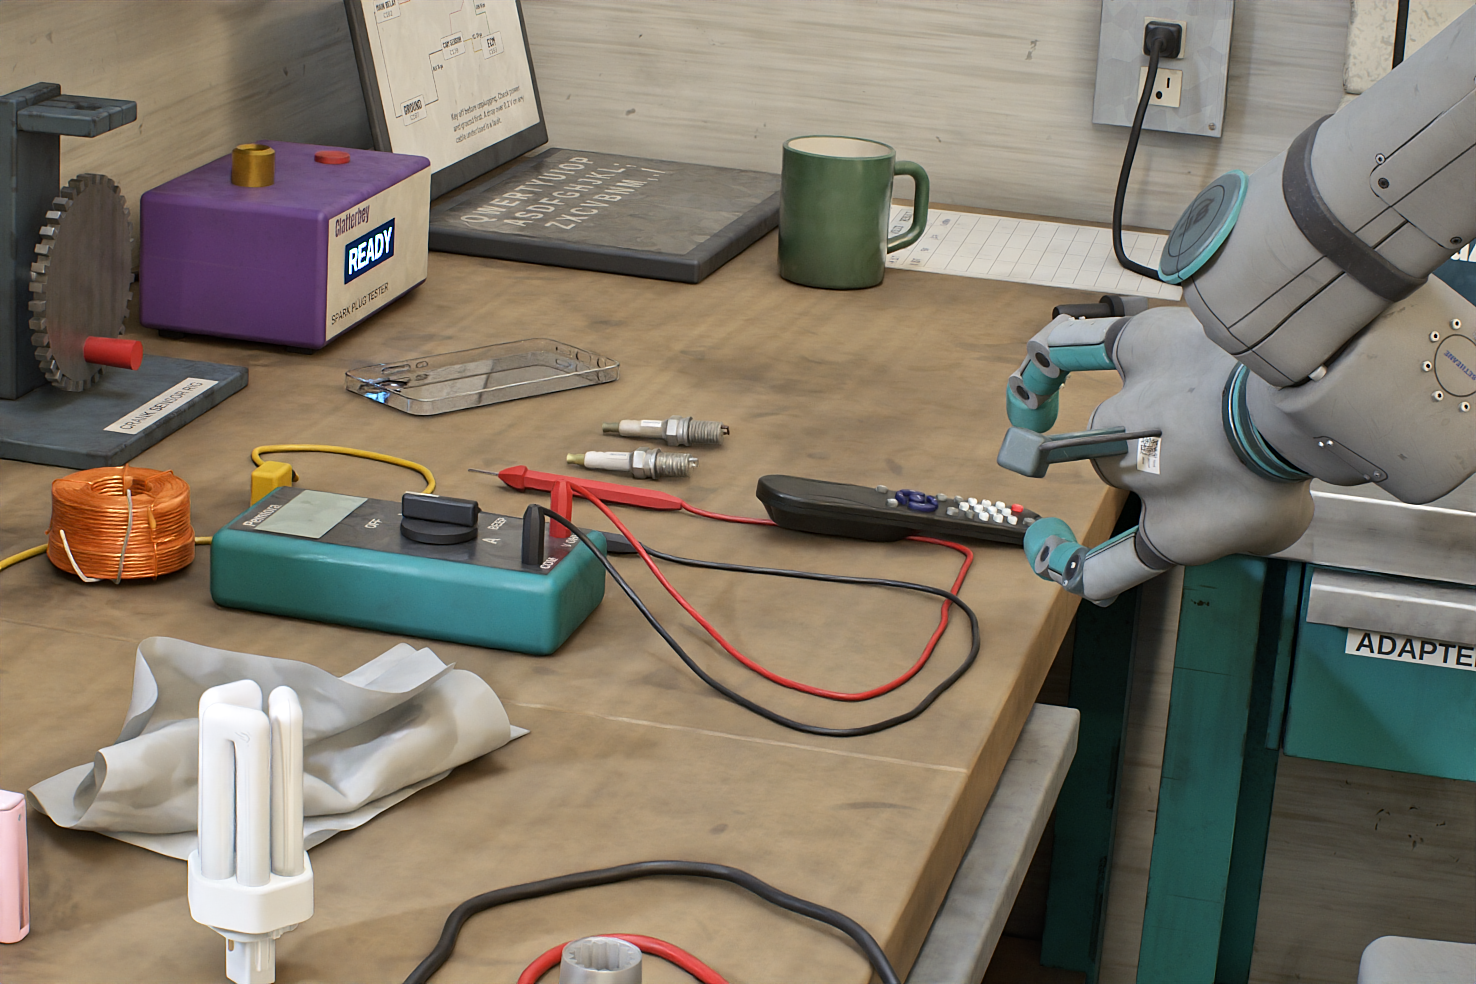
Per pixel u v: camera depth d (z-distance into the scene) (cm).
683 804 130.5
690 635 150.3
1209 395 130.3
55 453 169.0
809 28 250.6
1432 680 182.4
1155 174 246.9
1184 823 191.6
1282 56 241.7
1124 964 266.6
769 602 155.5
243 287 193.2
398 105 225.4
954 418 189.8
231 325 194.1
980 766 139.1
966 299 219.4
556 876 122.7
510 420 183.4
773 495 163.5
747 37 252.1
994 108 248.6
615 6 254.1
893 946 120.8
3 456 169.9
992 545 166.5
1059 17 245.3
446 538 148.3
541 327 204.6
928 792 133.3
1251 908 256.4
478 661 145.1
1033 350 141.9
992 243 236.8
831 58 250.8
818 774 134.5
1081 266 231.4
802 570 160.6
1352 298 114.9
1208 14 237.9
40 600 148.9
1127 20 239.6
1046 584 160.8
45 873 119.4
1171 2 238.3
